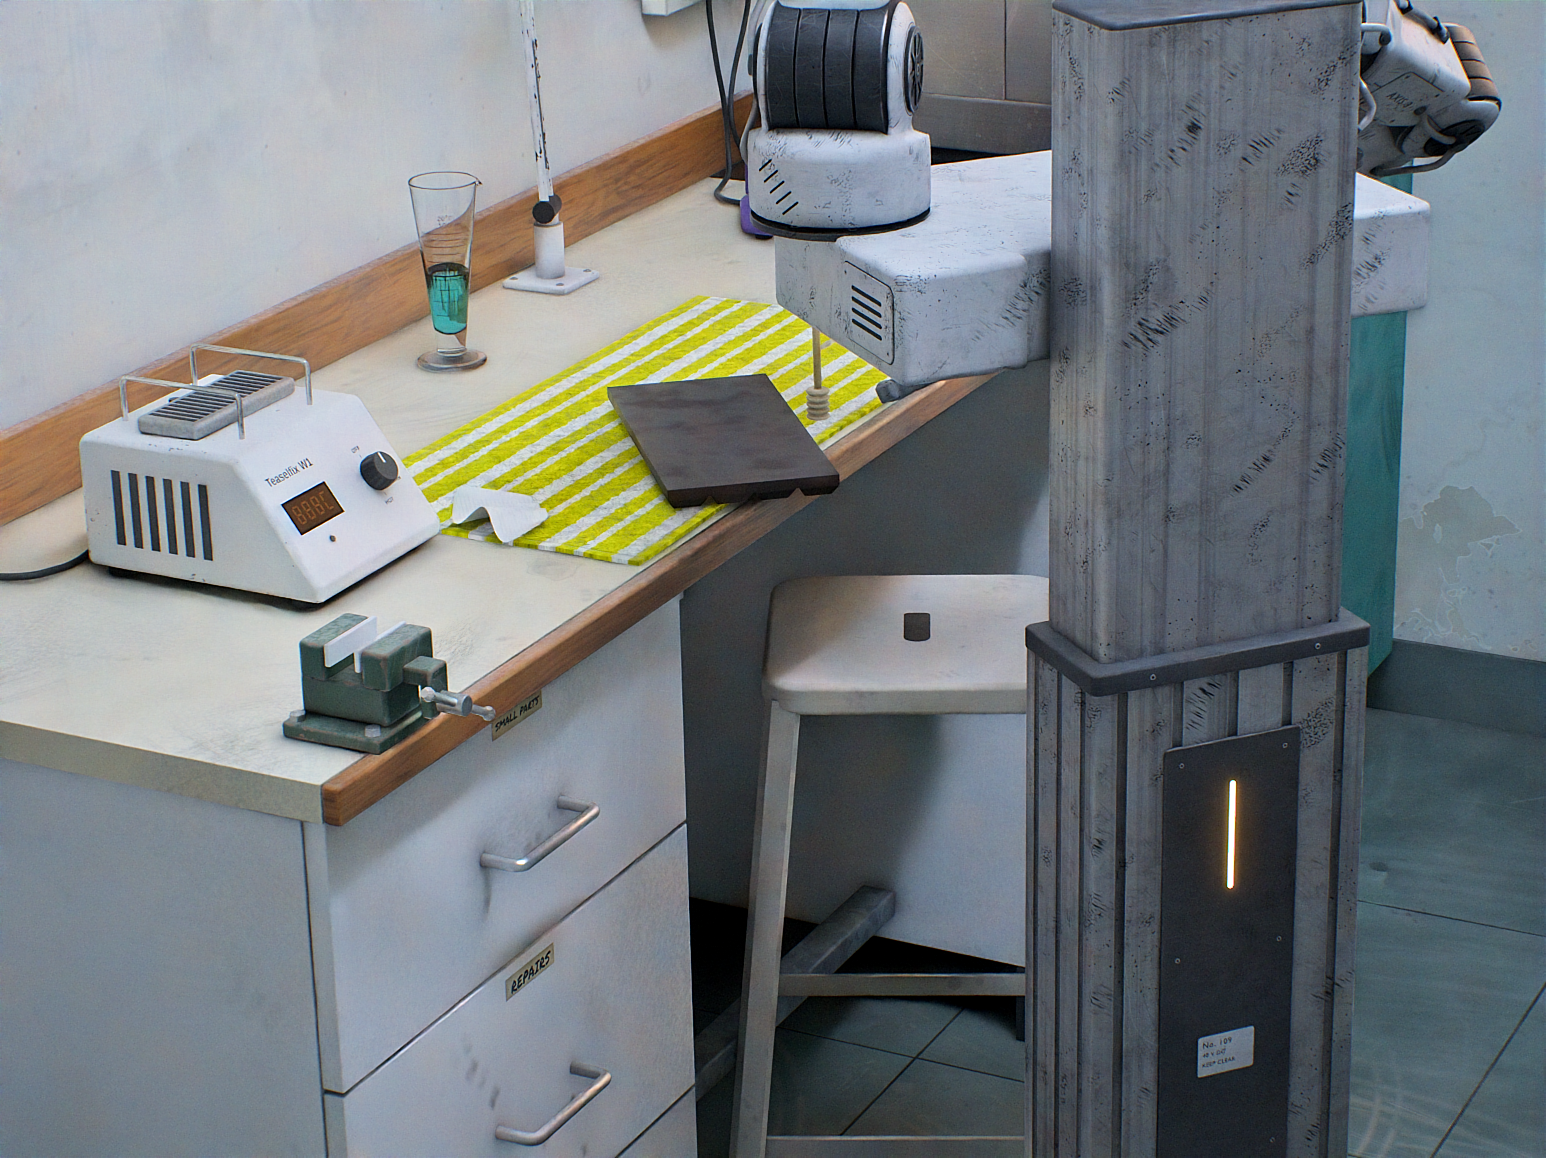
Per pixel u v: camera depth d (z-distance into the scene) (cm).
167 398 278.0
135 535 271.0
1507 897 415.5
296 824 240.2
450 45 338.0
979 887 381.3
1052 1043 260.6
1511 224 439.2
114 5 291.6
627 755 276.9
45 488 289.4
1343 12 237.0
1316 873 257.6
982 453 363.8
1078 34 234.7
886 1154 323.9
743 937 410.0
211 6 303.4
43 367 290.1
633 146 368.8
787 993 354.3
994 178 263.0
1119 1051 256.4
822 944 374.7
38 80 284.3
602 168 363.2
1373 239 253.3
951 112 387.5
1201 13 232.9
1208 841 252.5
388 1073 251.6
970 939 384.0
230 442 267.6
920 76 252.7
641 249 357.9
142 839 247.2
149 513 269.6
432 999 255.6
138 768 243.8
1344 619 253.2
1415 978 397.0
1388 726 462.8
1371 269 254.1
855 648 318.5
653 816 282.4
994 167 266.0
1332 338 245.0
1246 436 244.8
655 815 282.7
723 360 321.1
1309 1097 264.1
